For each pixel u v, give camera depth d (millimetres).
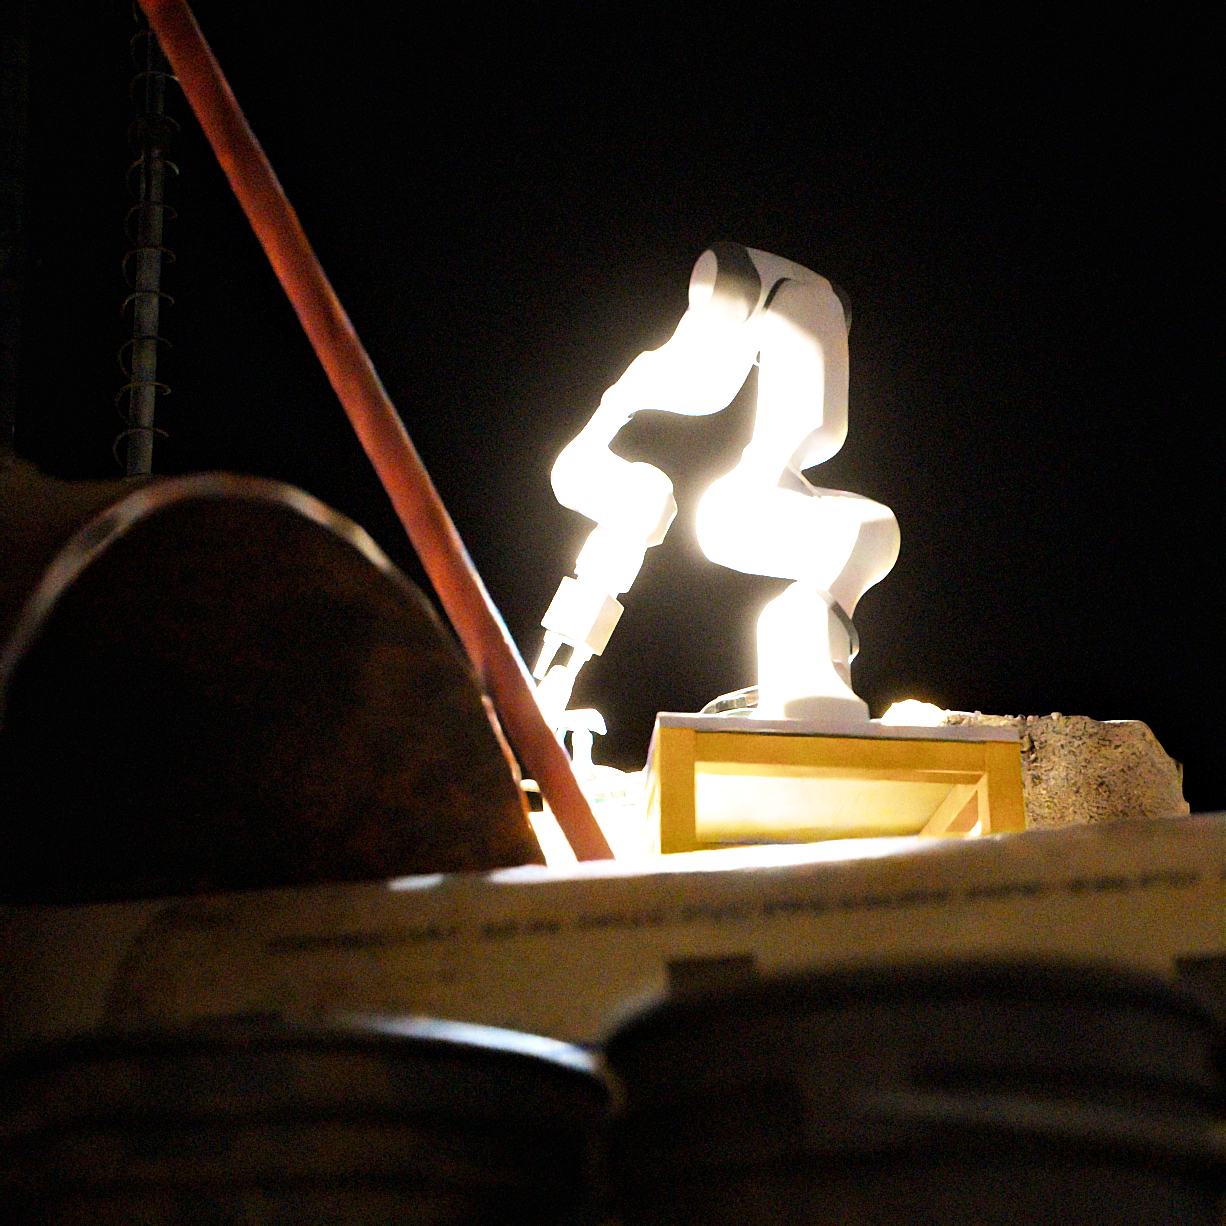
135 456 4214
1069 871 822
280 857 1283
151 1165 537
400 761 1230
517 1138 587
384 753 1227
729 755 1651
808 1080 460
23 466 970
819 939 815
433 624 1130
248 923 894
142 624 1133
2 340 6751
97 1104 546
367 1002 838
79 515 809
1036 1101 469
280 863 1285
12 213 6922
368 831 1266
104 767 1253
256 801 1261
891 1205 459
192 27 1272
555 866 2320
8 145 6991
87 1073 550
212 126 1256
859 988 468
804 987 472
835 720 1748
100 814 1280
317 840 1274
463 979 836
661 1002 503
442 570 1196
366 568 1071
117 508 818
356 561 1062
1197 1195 503
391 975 845
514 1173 576
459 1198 564
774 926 825
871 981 467
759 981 479
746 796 1847
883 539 1929
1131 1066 480
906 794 1857
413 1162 555
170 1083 541
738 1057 486
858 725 1684
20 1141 563
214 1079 541
